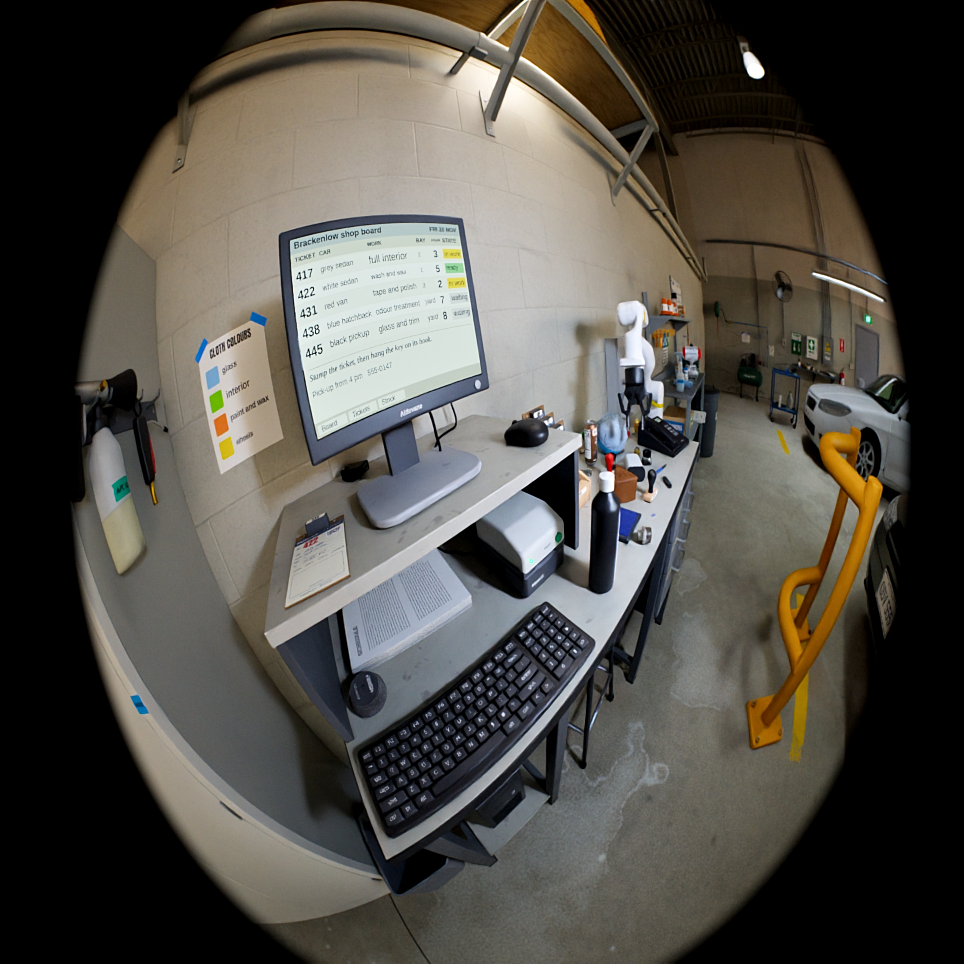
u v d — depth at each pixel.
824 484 1.307
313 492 0.576
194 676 0.191
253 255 0.374
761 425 3.017
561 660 0.399
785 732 0.363
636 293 1.666
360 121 0.435
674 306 1.892
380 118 0.468
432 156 0.613
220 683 0.269
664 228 2.188
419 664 0.451
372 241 0.332
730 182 2.847
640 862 0.380
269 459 0.508
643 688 1.025
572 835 0.582
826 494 1.195
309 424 0.313
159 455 0.236
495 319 0.895
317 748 0.581
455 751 0.294
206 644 0.273
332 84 0.322
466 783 0.258
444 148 0.628
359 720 0.348
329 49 0.242
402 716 0.361
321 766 0.531
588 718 0.741
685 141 3.263
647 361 1.131
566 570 0.595
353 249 0.315
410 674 0.433
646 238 1.771
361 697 0.360
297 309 0.276
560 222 1.029
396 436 0.495
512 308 0.935
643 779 0.668
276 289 0.443
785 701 0.393
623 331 1.556
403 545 0.341
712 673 0.890
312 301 0.289
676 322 2.433
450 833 0.338
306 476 0.583
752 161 2.000
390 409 0.397
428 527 0.368
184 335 0.281
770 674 0.648
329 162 0.429
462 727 0.329
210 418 0.375
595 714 0.824
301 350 0.291
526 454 0.519
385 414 0.392
